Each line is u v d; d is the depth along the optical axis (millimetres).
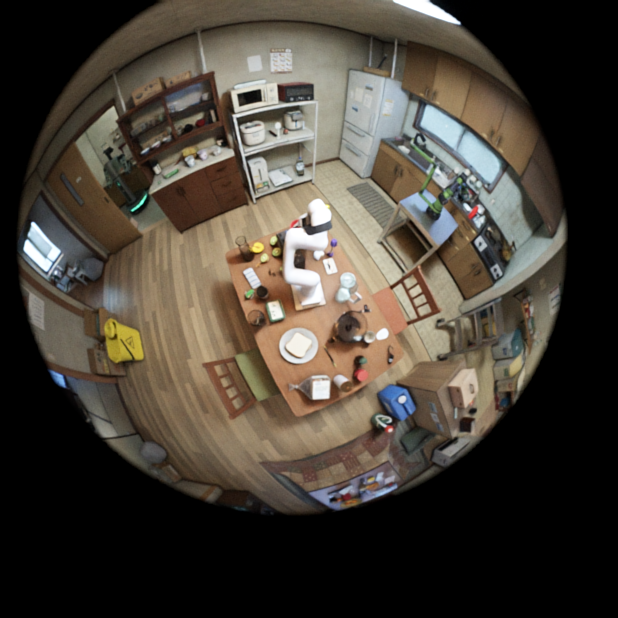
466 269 1390
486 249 1067
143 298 1701
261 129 1611
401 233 2098
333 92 1842
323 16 605
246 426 995
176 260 1997
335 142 2637
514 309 785
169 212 1830
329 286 1083
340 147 2765
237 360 1063
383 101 1522
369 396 1134
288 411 1114
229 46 911
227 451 751
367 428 910
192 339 1491
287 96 1391
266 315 1001
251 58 1138
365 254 1963
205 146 1823
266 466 647
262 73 1352
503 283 784
